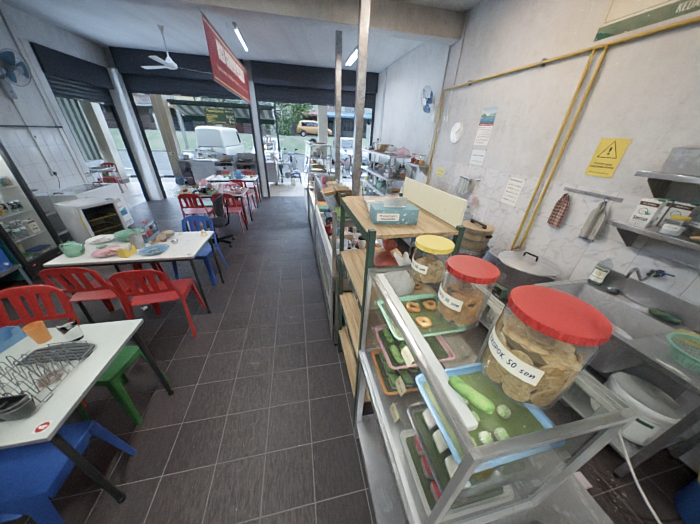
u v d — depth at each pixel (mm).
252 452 1533
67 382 1135
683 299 1520
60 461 1112
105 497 1322
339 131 4394
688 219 1352
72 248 2166
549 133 2256
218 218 4151
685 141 1476
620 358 1464
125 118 5717
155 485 1374
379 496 1207
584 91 1965
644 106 1637
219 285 3158
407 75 4889
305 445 1578
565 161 2139
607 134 1840
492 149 2918
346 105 6709
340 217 1608
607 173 1852
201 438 1591
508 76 2638
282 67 5924
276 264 3715
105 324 1473
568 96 2081
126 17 3760
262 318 2633
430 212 1289
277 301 2906
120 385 1527
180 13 3553
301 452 1543
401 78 5160
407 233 1002
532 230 2486
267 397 1853
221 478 1412
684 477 1502
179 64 5515
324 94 6478
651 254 1652
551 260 2317
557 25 2128
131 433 1601
